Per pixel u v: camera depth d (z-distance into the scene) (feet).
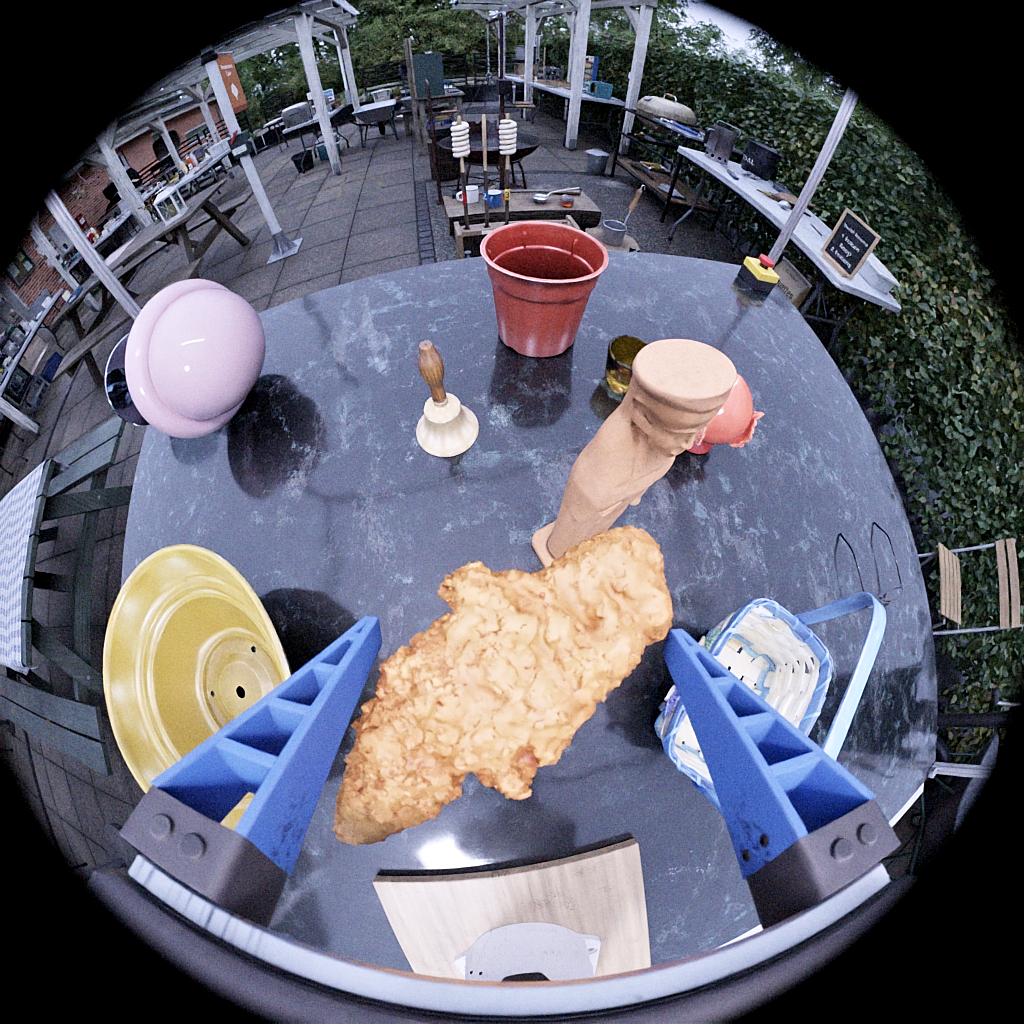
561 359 1.697
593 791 1.094
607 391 1.634
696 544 1.396
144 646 0.974
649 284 1.938
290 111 6.050
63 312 3.548
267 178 9.655
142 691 0.910
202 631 1.185
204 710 1.114
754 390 1.671
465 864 0.989
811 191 1.240
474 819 1.062
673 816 1.033
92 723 1.939
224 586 1.067
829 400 1.687
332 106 7.151
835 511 1.440
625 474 0.657
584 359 1.699
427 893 0.890
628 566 0.287
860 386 4.730
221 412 1.350
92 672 2.423
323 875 0.929
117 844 2.057
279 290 5.938
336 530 1.423
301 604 1.324
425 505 1.455
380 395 1.634
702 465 1.513
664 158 5.378
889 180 1.761
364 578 1.361
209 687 1.175
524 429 1.564
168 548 0.952
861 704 1.099
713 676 0.243
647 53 4.454
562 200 4.380
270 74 17.844
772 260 1.819
